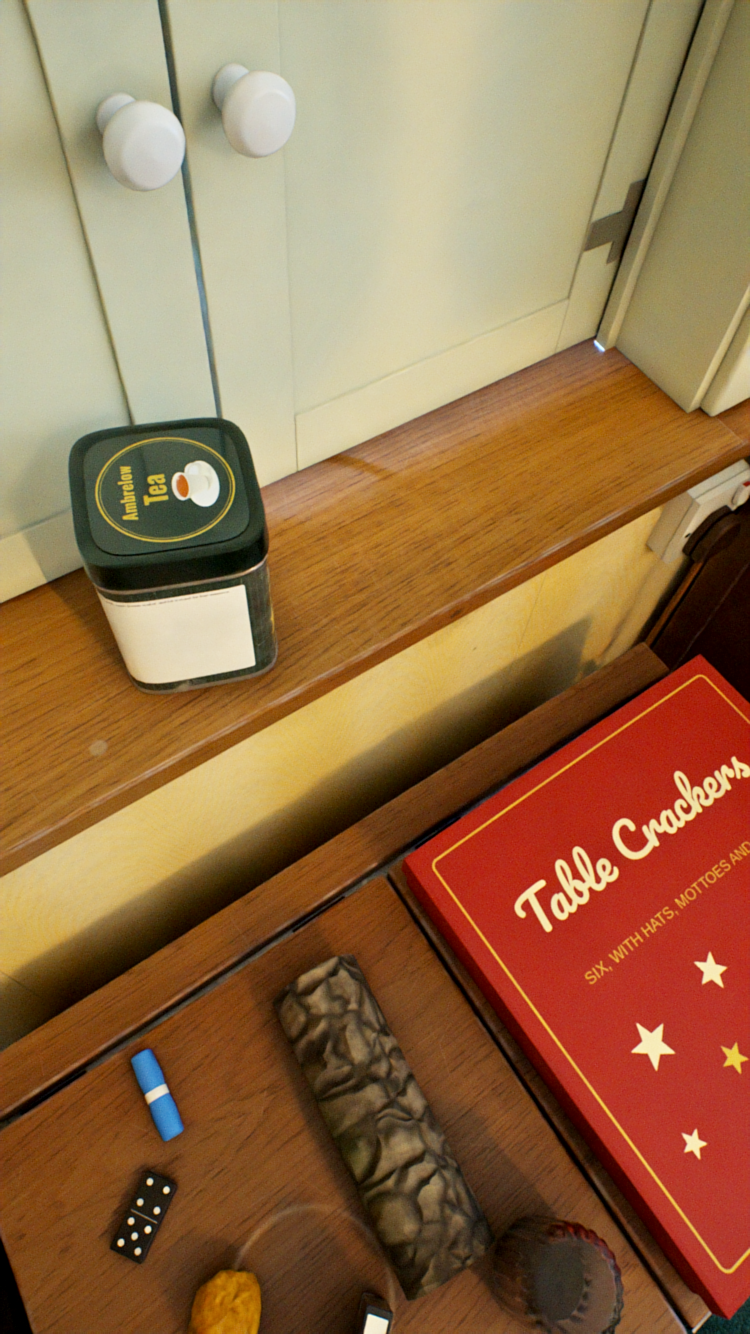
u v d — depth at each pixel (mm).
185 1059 637
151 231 407
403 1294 577
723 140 542
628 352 693
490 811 690
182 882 787
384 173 465
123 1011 650
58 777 481
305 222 458
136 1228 576
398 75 426
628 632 1064
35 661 516
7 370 420
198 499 429
